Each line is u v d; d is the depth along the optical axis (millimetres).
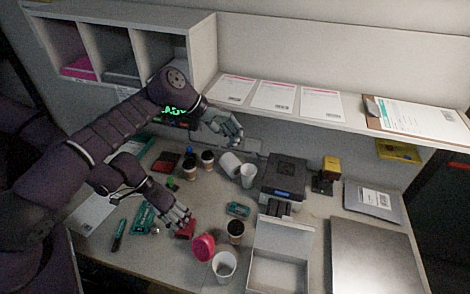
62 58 971
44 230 390
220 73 1028
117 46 980
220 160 1199
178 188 1128
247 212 1025
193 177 1158
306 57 902
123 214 1022
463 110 887
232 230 871
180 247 922
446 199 1431
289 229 820
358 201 1068
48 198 385
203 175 1202
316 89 941
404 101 889
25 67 1391
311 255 914
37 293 707
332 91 933
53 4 888
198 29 769
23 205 365
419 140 724
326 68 907
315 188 1146
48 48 910
